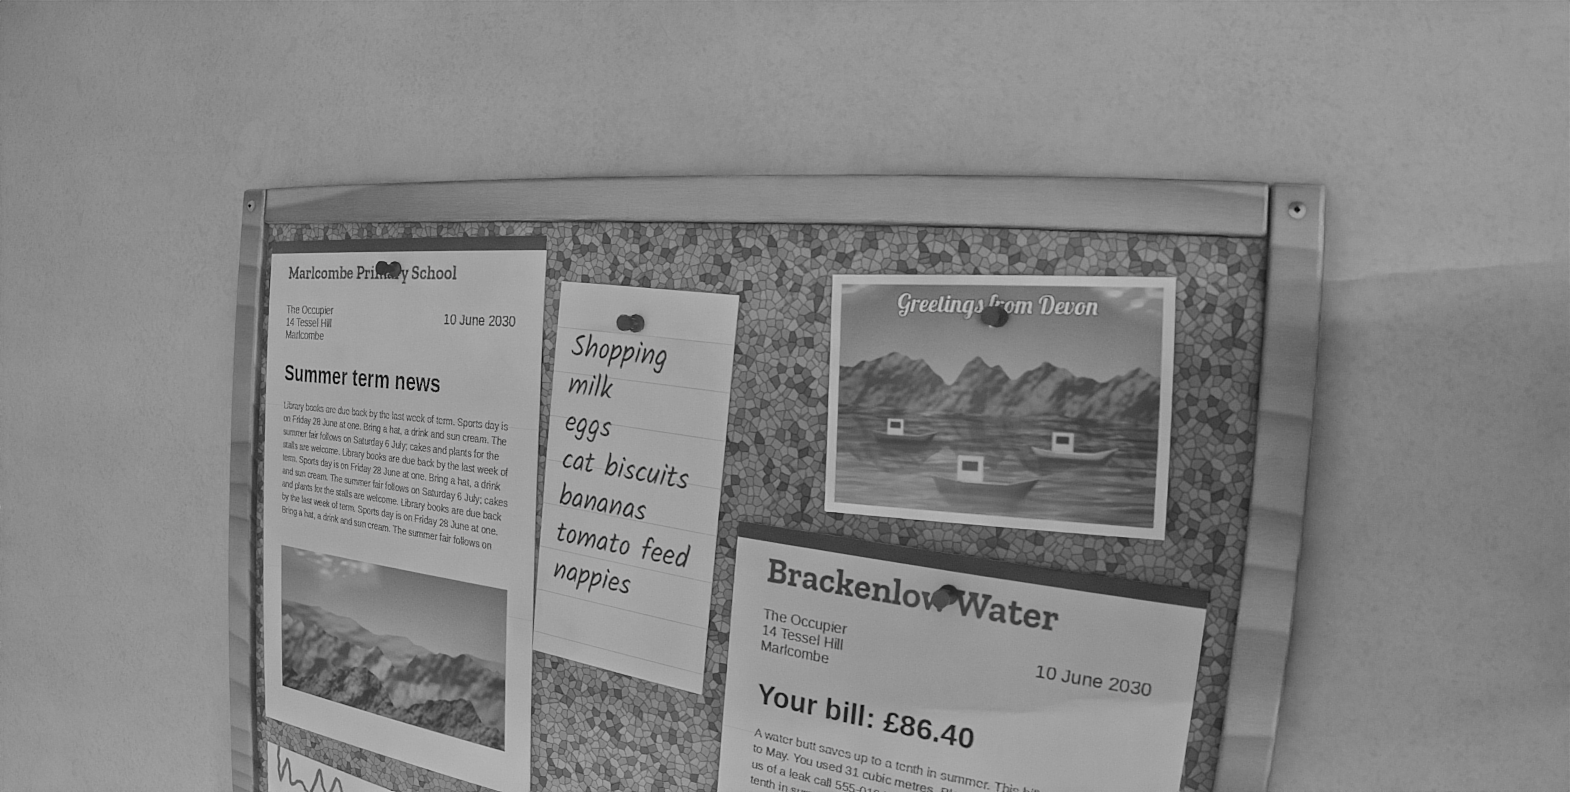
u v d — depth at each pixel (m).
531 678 0.603
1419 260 0.420
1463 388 0.413
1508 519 0.405
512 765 0.610
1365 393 0.431
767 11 0.549
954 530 0.499
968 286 0.493
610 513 0.578
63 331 0.825
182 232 0.752
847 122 0.531
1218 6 0.454
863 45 0.527
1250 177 0.451
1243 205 0.436
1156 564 0.460
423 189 0.626
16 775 0.886
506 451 0.607
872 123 0.526
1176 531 0.456
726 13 0.559
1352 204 0.432
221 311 0.732
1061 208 0.470
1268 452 0.434
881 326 0.512
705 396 0.553
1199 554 0.452
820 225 0.526
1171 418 0.457
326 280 0.668
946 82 0.509
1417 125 0.419
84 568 0.816
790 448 0.534
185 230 0.750
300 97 0.696
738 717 0.547
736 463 0.547
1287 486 0.430
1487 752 0.407
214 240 0.735
